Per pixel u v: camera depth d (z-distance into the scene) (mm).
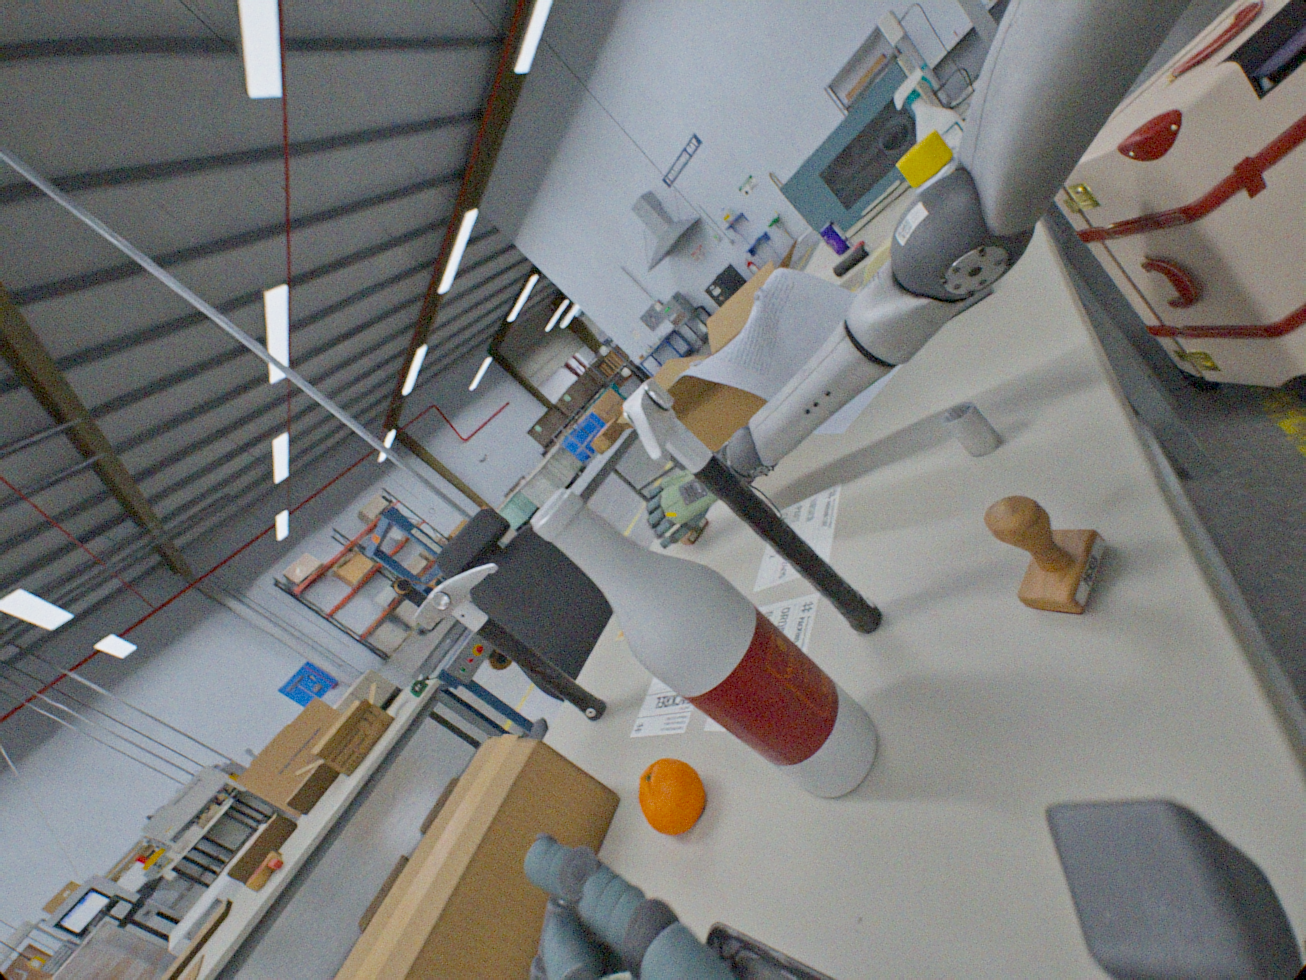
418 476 3538
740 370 711
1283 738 210
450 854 441
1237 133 892
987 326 615
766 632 307
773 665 299
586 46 9082
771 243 9982
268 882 1940
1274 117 882
